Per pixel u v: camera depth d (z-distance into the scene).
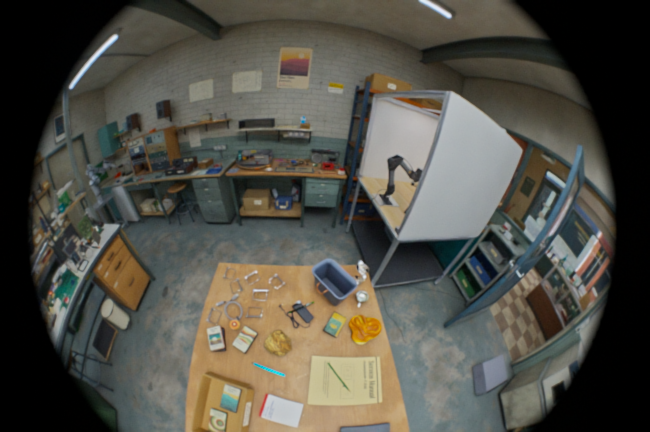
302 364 0.534
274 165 2.051
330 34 1.259
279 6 0.747
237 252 1.932
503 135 0.611
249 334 0.588
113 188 1.451
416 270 1.705
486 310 1.429
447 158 0.739
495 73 0.815
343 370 0.520
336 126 2.117
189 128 1.789
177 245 1.831
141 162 1.628
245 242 2.083
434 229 1.093
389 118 1.511
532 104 0.559
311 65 1.546
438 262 2.130
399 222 1.250
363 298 0.802
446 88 1.667
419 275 1.649
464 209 0.999
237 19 0.852
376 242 2.021
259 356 0.532
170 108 1.447
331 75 1.651
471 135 0.642
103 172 1.250
